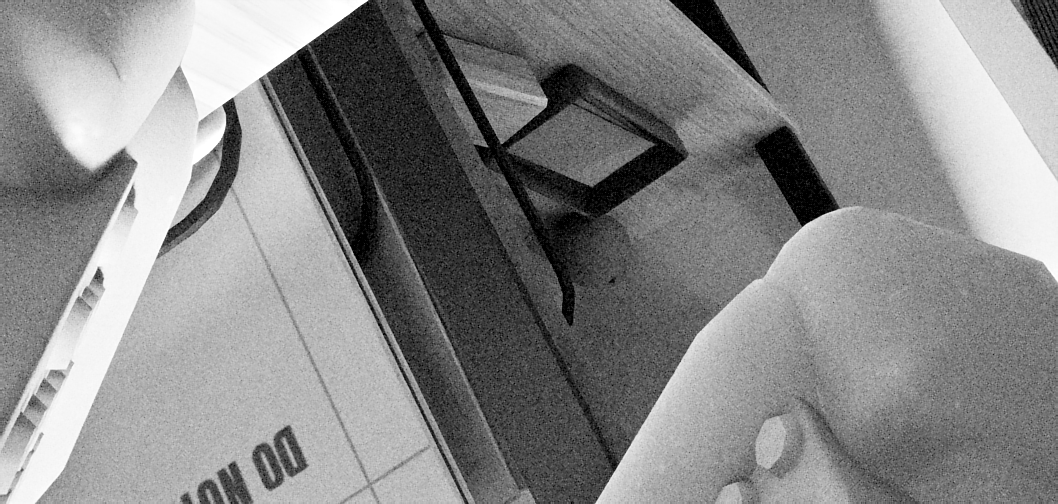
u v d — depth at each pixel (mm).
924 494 90
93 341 90
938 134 1378
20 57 78
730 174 1363
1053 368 92
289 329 640
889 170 1387
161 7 84
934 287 92
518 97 1055
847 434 91
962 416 90
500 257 552
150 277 666
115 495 655
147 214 87
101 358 92
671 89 1209
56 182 80
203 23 429
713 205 1434
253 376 642
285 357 639
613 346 1443
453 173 563
